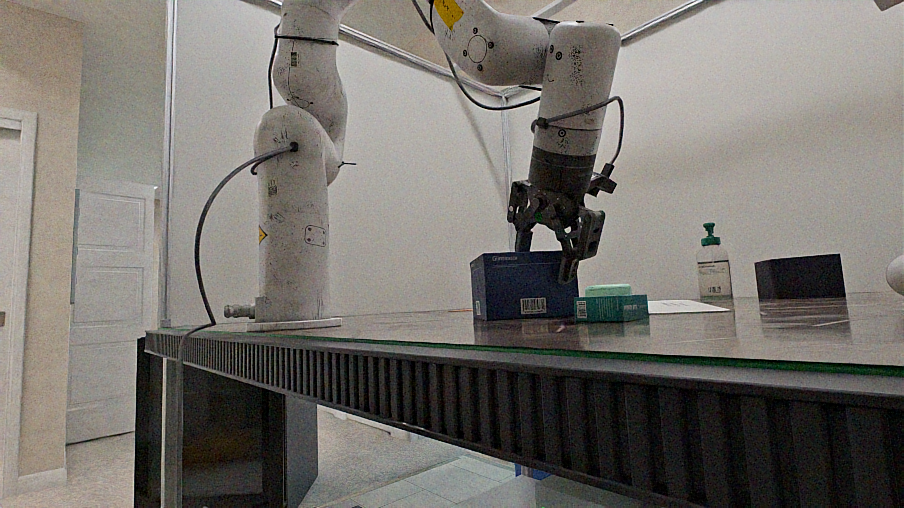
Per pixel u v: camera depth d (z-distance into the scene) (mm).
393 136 1499
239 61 1178
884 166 1031
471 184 1731
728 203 1270
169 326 971
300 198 601
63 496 2275
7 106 2465
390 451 2768
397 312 1430
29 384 2401
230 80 1157
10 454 2311
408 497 2093
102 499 2219
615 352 198
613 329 322
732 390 135
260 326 566
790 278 820
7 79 2477
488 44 466
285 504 1838
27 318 2426
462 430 226
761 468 130
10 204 2468
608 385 166
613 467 163
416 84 1595
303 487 2100
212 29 1140
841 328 246
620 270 1503
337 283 1299
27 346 2413
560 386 185
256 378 437
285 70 624
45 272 2497
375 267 1393
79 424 3239
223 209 1110
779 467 129
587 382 176
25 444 2364
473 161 1754
